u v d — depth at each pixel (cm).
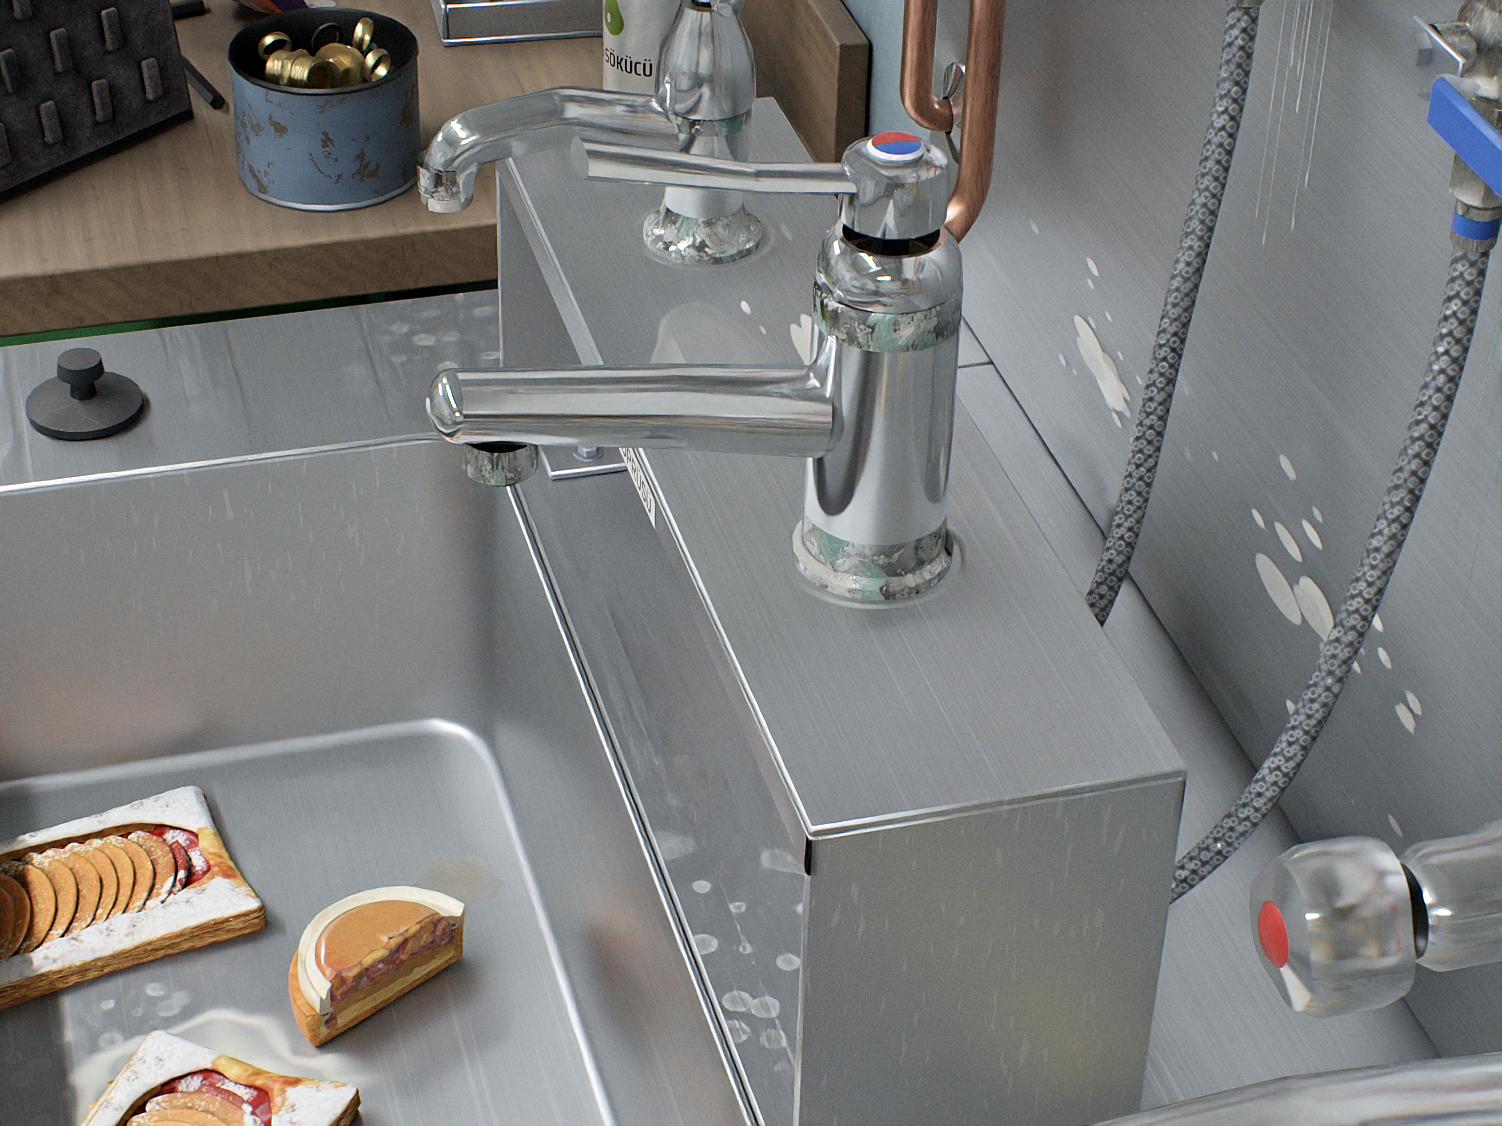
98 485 131.5
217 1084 122.9
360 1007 126.5
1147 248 120.6
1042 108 130.0
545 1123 122.5
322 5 175.6
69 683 136.5
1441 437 92.6
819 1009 93.4
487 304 144.5
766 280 115.1
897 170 91.0
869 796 90.3
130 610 135.3
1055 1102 98.9
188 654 137.4
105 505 132.1
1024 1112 98.7
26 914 129.8
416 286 156.2
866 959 92.7
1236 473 114.9
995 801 90.4
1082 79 124.9
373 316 143.3
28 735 137.4
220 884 131.4
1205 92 112.8
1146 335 121.9
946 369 94.8
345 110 152.5
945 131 139.9
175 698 138.5
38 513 131.4
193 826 134.9
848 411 94.9
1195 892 111.3
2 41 152.3
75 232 153.2
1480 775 98.7
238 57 156.7
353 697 141.1
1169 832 93.2
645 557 127.8
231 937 130.9
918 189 91.0
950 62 141.1
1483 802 98.8
